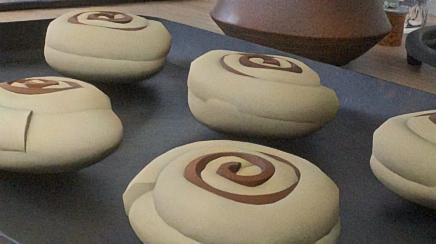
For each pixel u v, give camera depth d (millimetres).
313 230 351
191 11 839
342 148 517
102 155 439
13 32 645
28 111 427
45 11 800
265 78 501
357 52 679
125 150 491
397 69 696
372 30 671
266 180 361
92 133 432
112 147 441
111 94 582
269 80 500
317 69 597
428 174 417
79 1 825
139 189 370
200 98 505
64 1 818
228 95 495
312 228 351
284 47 664
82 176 453
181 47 668
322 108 502
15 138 421
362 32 665
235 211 346
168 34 601
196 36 663
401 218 432
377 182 473
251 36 667
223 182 357
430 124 434
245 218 345
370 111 567
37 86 446
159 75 630
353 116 569
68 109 432
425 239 412
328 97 509
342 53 672
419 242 408
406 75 682
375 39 676
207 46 655
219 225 344
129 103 567
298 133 505
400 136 429
